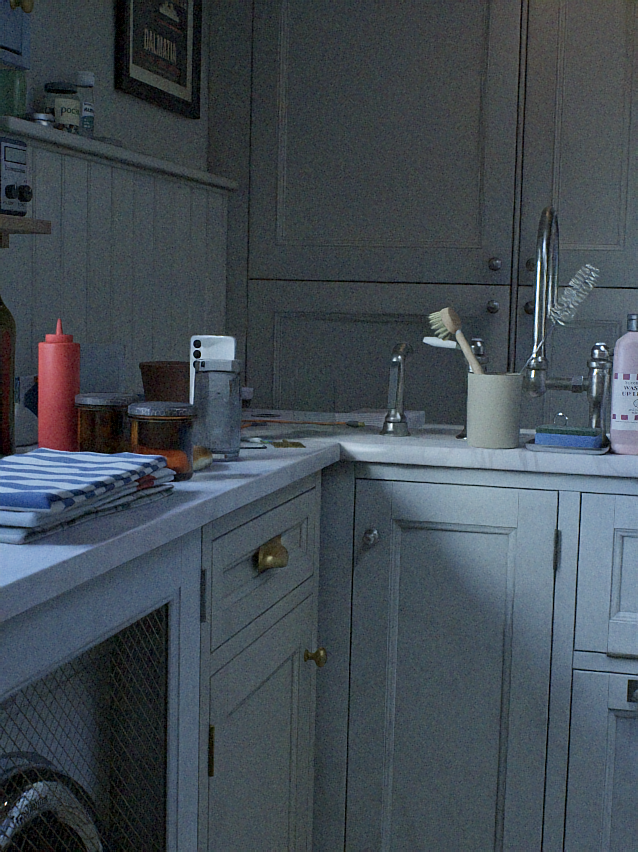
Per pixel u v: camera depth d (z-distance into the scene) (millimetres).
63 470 1316
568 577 1946
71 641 1153
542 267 2030
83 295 2477
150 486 1396
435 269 3142
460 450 1956
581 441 1921
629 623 1928
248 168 3243
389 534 2014
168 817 1435
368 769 2060
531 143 3053
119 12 2674
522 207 3073
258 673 1723
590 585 1938
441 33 3097
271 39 3196
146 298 2782
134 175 2685
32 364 2291
